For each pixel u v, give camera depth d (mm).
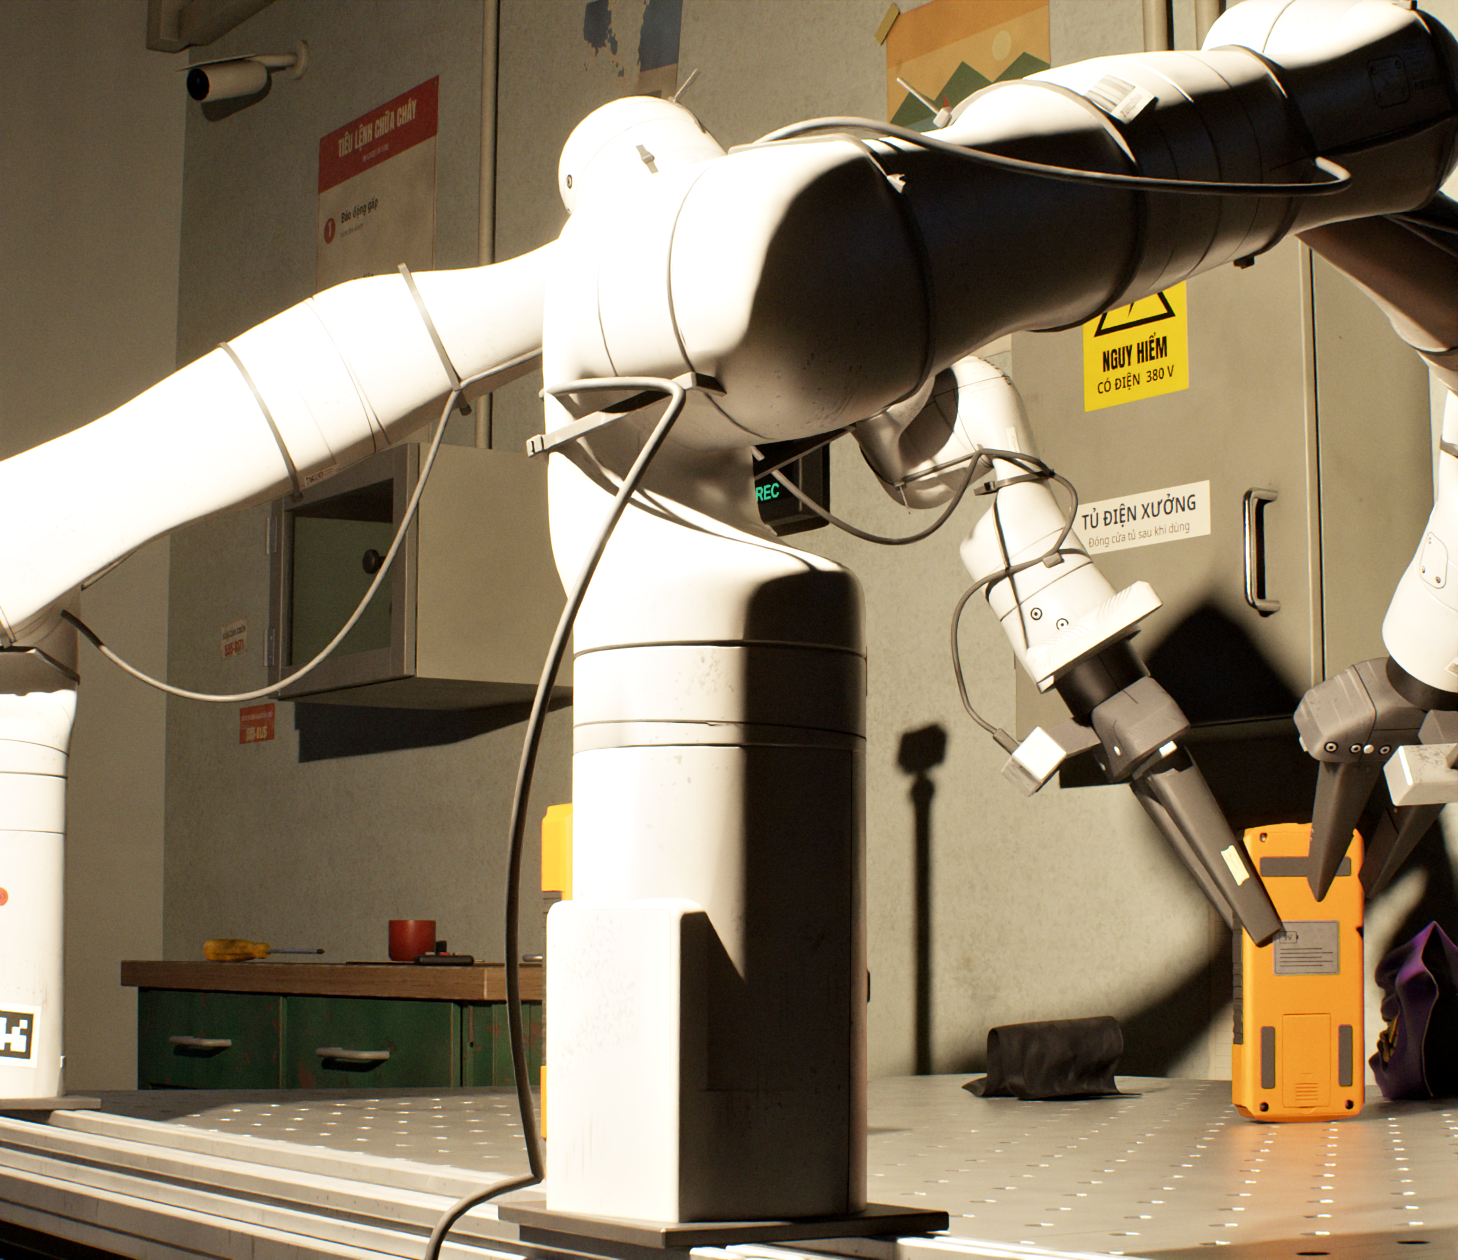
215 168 5101
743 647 873
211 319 5062
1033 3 3188
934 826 3248
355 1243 1019
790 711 876
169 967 3744
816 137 919
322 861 4542
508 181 4179
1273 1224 1097
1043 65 3167
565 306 913
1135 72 1057
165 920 5061
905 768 3300
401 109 4485
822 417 895
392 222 4481
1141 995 2942
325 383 1530
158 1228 1147
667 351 890
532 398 4075
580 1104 880
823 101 3523
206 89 4676
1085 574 1796
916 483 1816
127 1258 1206
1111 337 2794
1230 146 1066
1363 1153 1478
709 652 872
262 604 4793
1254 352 2626
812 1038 868
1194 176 1044
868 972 3333
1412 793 1552
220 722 4908
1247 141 1077
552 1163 887
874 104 3433
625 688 881
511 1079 3059
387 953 4337
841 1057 877
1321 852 1684
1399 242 1319
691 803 868
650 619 878
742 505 952
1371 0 1208
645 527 896
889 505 3358
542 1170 862
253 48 5002
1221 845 1758
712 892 864
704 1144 854
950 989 3204
